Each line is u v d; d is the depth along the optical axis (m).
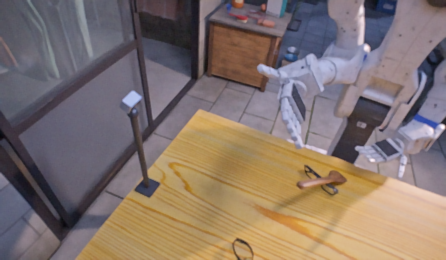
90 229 1.530
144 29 3.286
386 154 0.878
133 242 0.715
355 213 0.829
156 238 0.728
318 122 2.396
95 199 1.673
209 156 0.957
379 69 0.811
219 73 2.738
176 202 0.813
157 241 0.723
